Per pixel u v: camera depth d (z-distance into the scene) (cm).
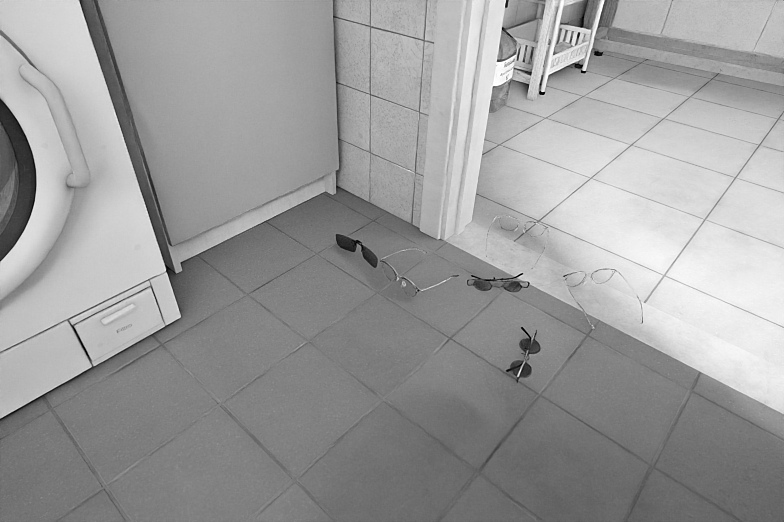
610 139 177.0
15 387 81.1
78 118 70.6
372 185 135.2
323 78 118.8
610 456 80.9
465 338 100.4
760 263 122.5
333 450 80.5
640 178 155.0
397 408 87.0
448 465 79.0
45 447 79.6
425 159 116.7
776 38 224.6
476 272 116.8
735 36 234.0
